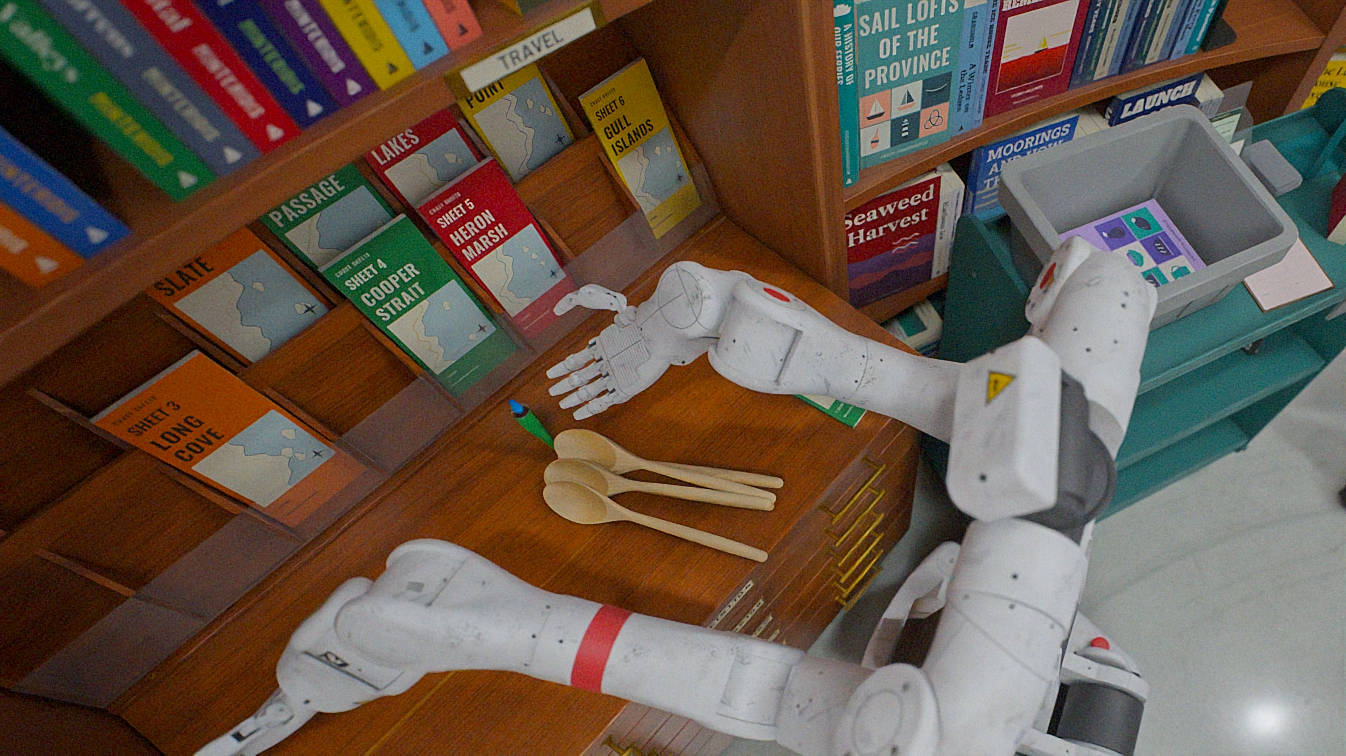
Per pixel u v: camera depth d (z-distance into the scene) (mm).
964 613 541
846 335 826
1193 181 1162
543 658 663
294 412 853
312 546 929
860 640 1854
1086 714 1416
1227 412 1571
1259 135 1372
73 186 452
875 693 548
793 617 1414
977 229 1101
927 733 505
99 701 827
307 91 522
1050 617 546
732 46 886
